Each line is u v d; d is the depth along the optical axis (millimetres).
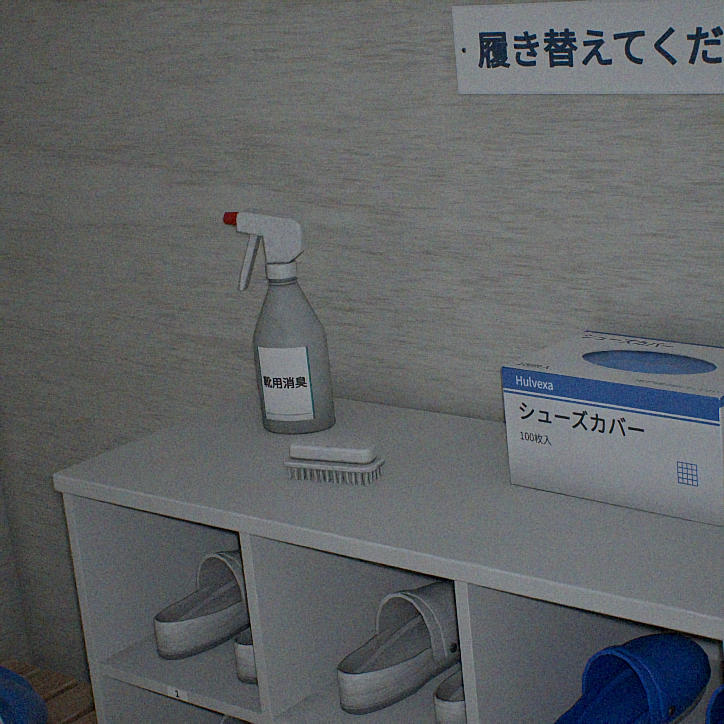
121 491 1783
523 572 1470
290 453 1756
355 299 1971
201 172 2076
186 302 2155
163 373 2220
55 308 2326
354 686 1716
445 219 1856
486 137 1792
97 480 1816
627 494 1585
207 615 1900
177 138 2086
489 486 1681
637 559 1473
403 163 1872
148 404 2256
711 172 1635
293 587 1745
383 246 1922
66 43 2167
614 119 1687
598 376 1586
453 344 1896
